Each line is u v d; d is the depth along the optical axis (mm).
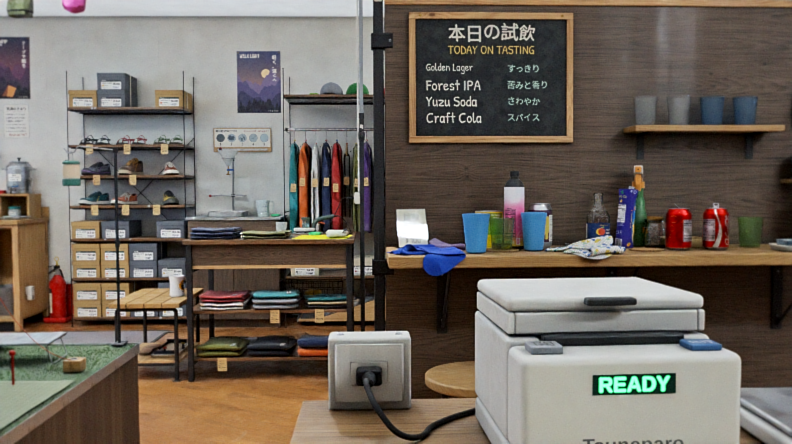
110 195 6463
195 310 4394
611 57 2222
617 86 2226
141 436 3420
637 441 566
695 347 580
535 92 2210
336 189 6006
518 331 615
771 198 2259
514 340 611
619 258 1925
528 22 2200
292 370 4651
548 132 2217
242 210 6511
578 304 618
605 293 638
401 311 2232
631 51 2223
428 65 2194
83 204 6167
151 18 6409
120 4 5986
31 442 2187
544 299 617
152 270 6146
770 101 2246
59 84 6404
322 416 782
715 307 2268
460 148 2217
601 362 562
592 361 562
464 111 2204
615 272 2245
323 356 4435
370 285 6583
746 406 725
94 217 6466
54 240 6462
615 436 565
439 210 2223
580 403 562
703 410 569
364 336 808
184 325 6185
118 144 6156
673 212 2026
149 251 6140
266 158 6499
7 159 6416
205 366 4762
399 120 2206
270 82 6469
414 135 2196
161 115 6449
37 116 6409
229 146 6472
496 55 2201
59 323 6292
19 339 2863
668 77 2231
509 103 2208
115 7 6084
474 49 2197
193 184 6485
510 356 595
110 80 6067
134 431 3150
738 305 2270
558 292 647
